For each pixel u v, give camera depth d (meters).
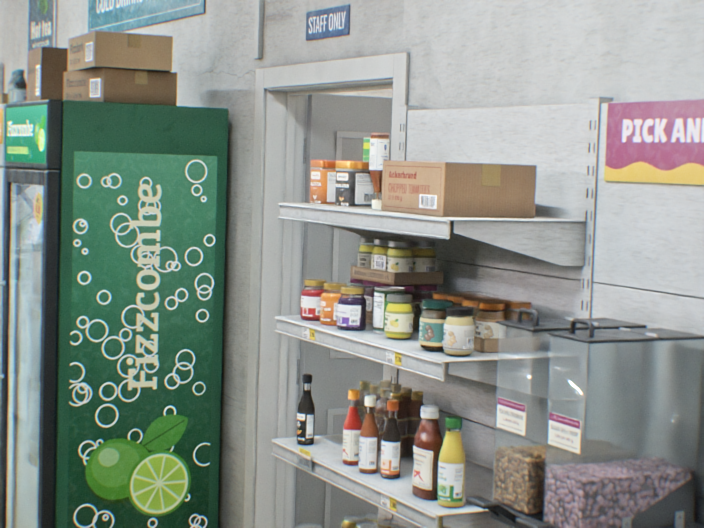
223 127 4.912
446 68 3.703
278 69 4.628
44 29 7.255
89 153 4.694
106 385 4.787
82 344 4.736
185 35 5.439
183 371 4.915
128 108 4.746
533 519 2.636
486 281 3.432
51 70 5.347
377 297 3.358
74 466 4.757
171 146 4.828
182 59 5.470
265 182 4.764
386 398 3.549
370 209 3.347
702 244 2.740
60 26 7.015
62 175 4.660
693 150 2.755
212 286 4.940
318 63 4.359
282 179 4.793
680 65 2.879
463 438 3.530
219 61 5.127
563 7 3.238
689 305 2.775
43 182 4.677
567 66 3.225
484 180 3.039
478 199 3.037
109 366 4.787
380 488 3.165
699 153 2.740
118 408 4.814
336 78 4.248
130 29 6.026
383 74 3.983
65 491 4.749
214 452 4.995
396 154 3.918
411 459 3.486
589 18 3.151
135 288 4.808
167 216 4.841
